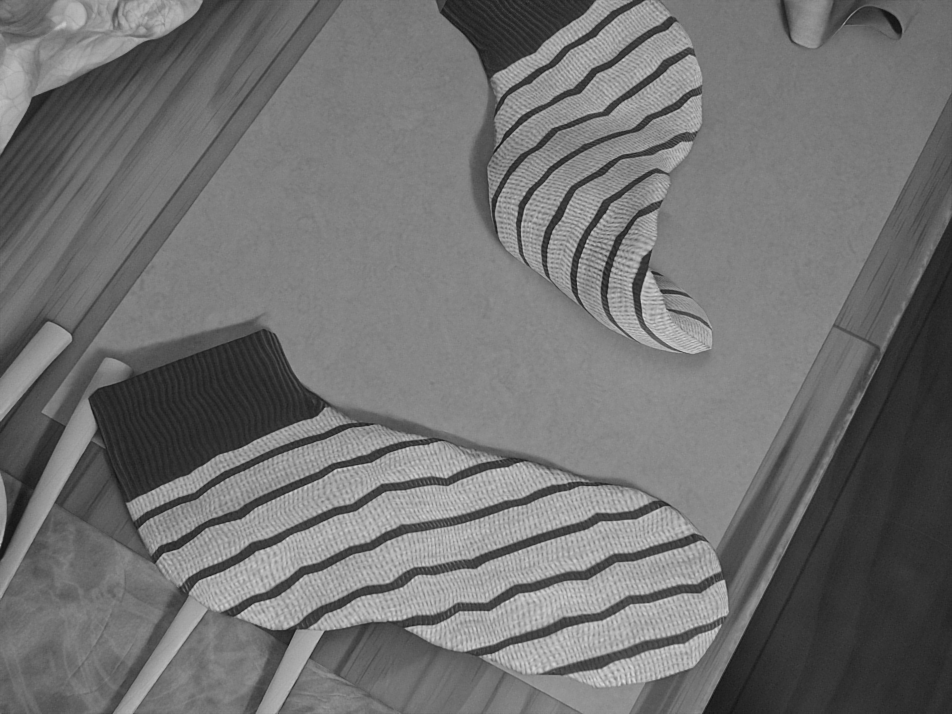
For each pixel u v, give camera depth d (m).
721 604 0.518
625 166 0.559
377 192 0.588
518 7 0.613
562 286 0.548
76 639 0.518
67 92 0.606
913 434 1.360
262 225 0.582
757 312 0.570
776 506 0.540
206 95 0.606
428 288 0.572
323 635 0.521
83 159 0.594
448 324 0.566
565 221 0.545
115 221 0.583
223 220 0.583
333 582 0.505
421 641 0.520
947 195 0.591
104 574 0.527
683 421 0.552
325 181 0.590
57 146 0.596
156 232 0.582
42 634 0.518
